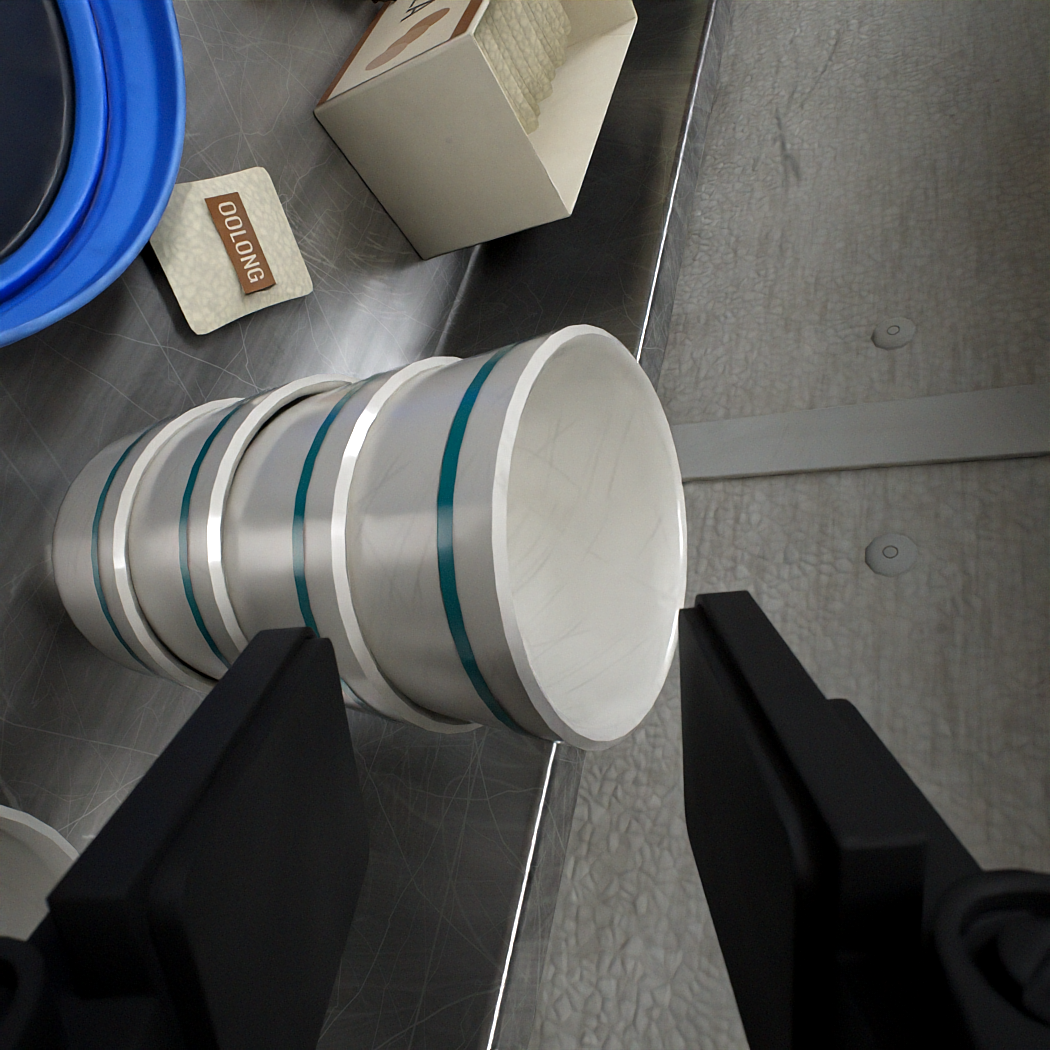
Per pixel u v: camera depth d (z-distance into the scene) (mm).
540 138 336
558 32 350
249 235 238
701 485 274
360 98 266
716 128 383
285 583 125
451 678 115
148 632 156
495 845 205
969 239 270
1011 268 255
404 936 205
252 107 254
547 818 206
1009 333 244
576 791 220
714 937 198
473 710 119
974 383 241
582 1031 202
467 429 108
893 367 259
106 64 201
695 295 327
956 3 340
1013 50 307
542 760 212
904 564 221
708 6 383
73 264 185
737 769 57
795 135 349
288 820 64
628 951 206
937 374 249
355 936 212
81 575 162
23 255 181
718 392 293
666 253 305
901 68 336
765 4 421
